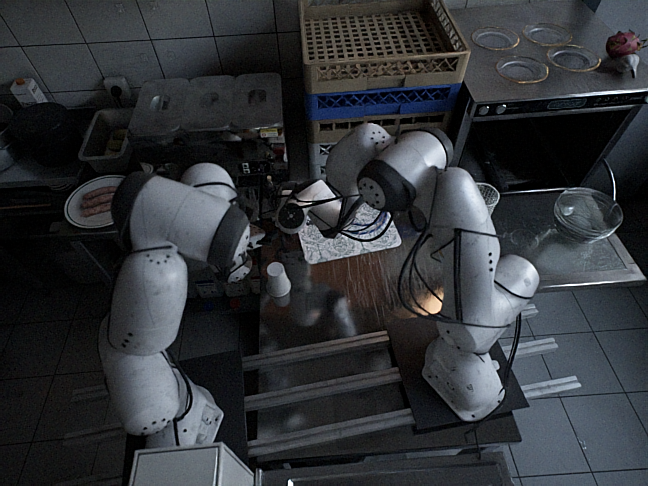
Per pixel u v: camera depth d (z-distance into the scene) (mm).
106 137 1773
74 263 2128
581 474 1742
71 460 1830
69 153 1682
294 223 1082
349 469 991
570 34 1430
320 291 1307
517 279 826
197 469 667
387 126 1402
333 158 902
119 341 667
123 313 626
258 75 1607
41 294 2350
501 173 1748
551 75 1318
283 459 1022
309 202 1003
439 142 799
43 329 2217
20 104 1830
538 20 1533
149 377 731
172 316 653
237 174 1585
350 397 1106
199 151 1484
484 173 1804
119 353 752
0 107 1765
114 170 1654
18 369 2088
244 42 1677
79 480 983
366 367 1154
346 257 1384
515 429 1049
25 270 2165
